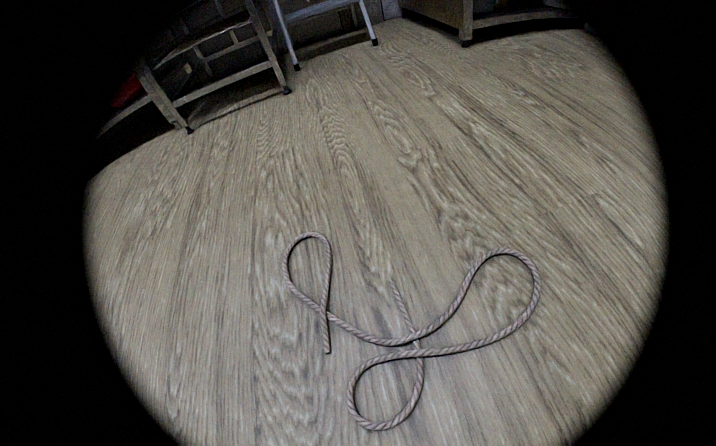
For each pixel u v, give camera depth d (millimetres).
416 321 392
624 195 445
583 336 327
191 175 792
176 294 512
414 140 663
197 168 811
